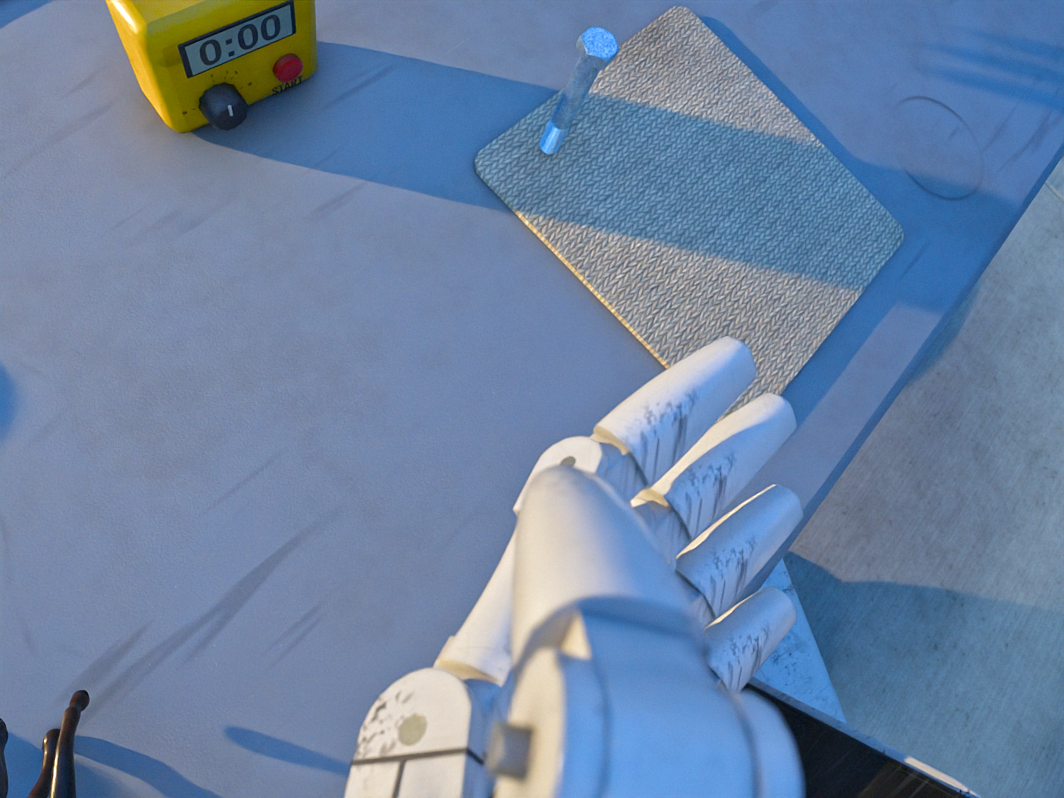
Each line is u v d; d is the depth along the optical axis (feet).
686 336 1.291
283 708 0.978
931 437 4.423
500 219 1.270
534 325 1.232
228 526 1.022
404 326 1.171
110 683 0.931
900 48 1.682
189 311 1.086
